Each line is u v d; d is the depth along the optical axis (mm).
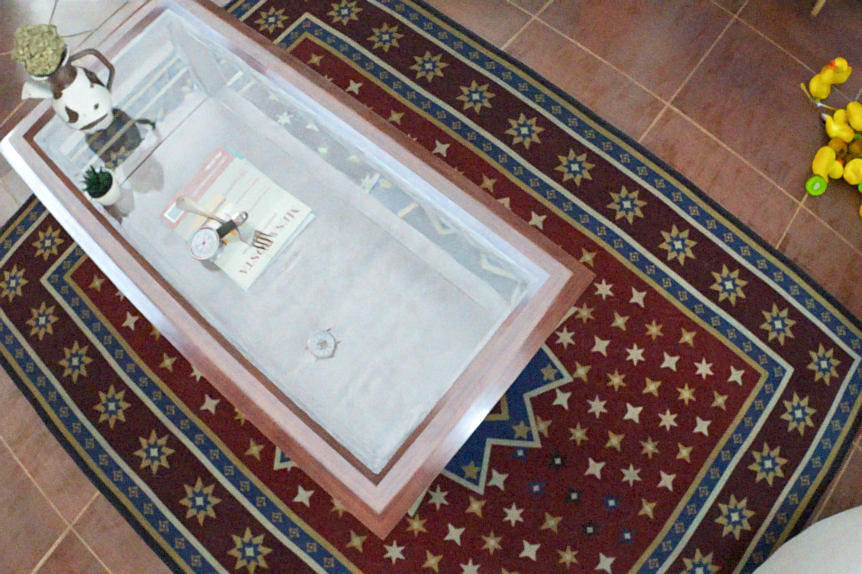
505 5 1655
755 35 1639
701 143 1525
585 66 1592
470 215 974
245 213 961
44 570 1205
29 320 1380
